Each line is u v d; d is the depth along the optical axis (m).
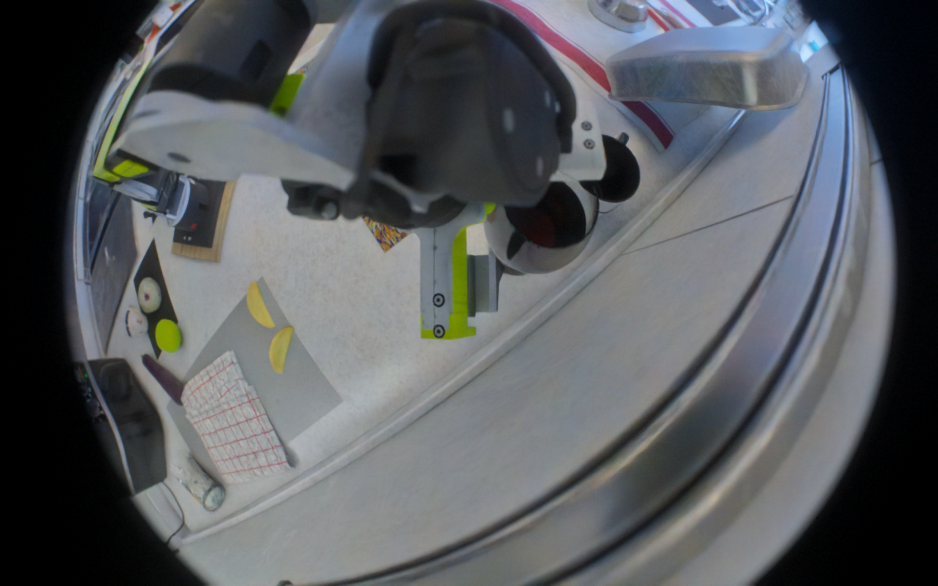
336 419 0.433
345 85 0.074
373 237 0.457
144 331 0.418
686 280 0.165
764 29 0.219
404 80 0.079
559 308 0.372
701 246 0.184
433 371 0.442
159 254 0.451
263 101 0.074
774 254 0.073
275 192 0.462
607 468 0.063
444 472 0.169
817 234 0.055
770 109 0.201
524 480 0.112
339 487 0.267
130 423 0.286
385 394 0.438
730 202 0.195
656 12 0.501
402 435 0.334
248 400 0.418
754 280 0.074
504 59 0.071
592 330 0.226
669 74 0.310
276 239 0.456
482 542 0.062
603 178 0.442
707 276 0.145
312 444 0.428
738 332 0.066
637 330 0.166
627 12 0.445
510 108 0.077
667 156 0.474
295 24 0.070
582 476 0.068
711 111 0.486
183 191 0.365
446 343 0.445
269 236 0.456
